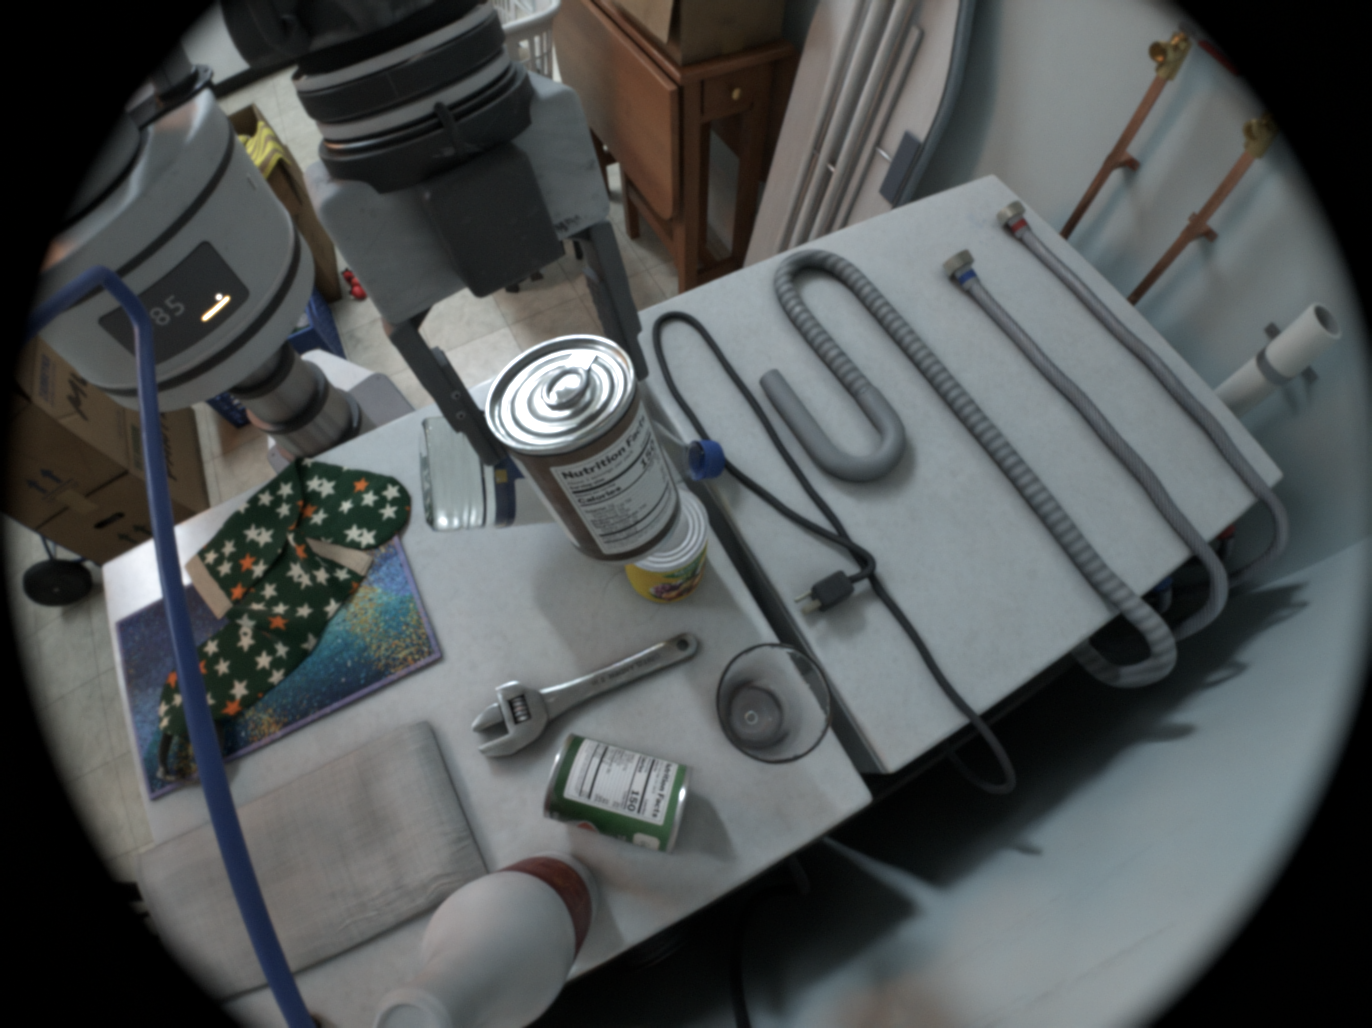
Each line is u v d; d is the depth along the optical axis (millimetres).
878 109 959
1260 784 367
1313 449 651
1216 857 329
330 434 1000
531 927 293
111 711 1274
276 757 491
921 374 662
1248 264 637
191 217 543
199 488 1472
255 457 1560
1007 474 603
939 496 601
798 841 475
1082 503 598
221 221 582
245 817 462
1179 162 657
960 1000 364
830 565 572
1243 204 608
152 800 468
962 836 666
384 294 183
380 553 565
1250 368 642
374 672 520
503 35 161
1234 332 694
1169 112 634
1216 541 846
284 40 125
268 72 2331
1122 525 588
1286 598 675
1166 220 711
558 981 294
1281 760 372
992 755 918
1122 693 796
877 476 595
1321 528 676
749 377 660
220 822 156
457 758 497
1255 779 378
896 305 703
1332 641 469
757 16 1054
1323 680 422
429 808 462
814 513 594
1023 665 532
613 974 878
